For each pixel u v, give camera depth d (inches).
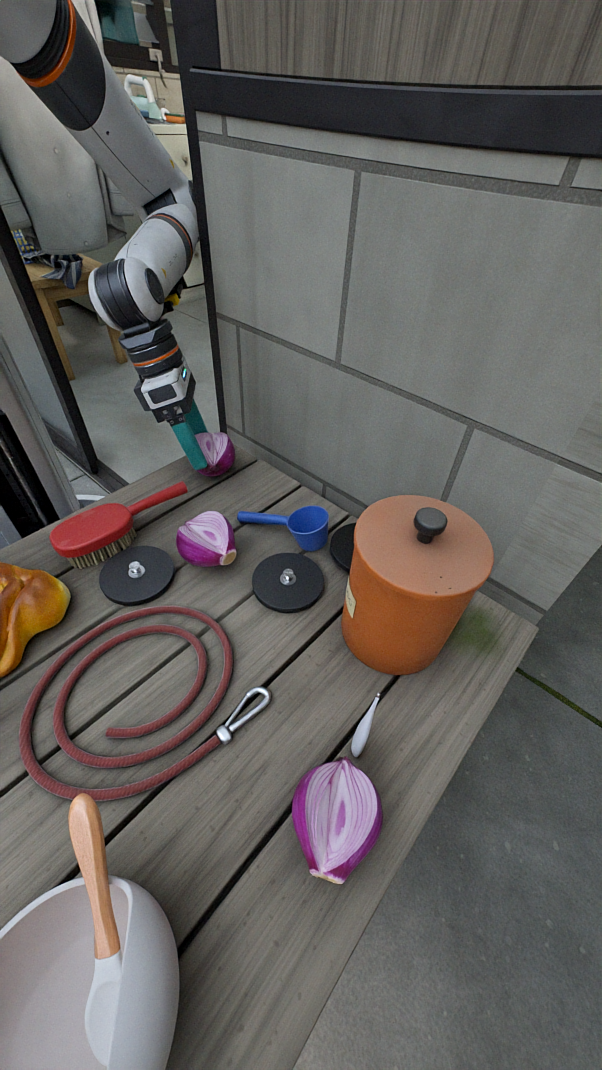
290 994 11.43
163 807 14.10
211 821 13.90
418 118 14.77
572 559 19.39
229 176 21.04
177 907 12.45
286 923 12.32
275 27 16.57
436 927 31.34
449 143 14.56
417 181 15.81
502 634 19.34
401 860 13.43
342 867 11.72
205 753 15.07
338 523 24.05
